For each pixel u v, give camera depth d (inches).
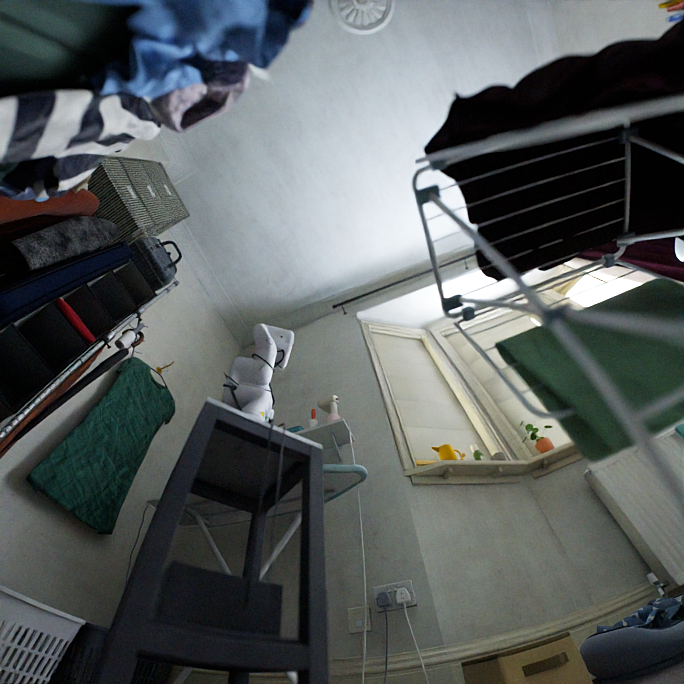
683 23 6.44
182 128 17.34
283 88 79.31
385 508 45.33
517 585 33.33
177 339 86.09
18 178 16.40
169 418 67.86
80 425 43.43
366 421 63.89
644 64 7.69
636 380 13.58
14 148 11.33
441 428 63.90
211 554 48.88
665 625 16.53
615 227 22.67
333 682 26.21
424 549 37.63
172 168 88.67
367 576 37.12
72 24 8.18
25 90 9.96
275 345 43.12
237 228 103.90
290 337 45.70
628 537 33.87
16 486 31.82
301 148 90.17
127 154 62.87
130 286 56.46
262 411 36.75
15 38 7.01
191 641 11.31
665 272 50.14
